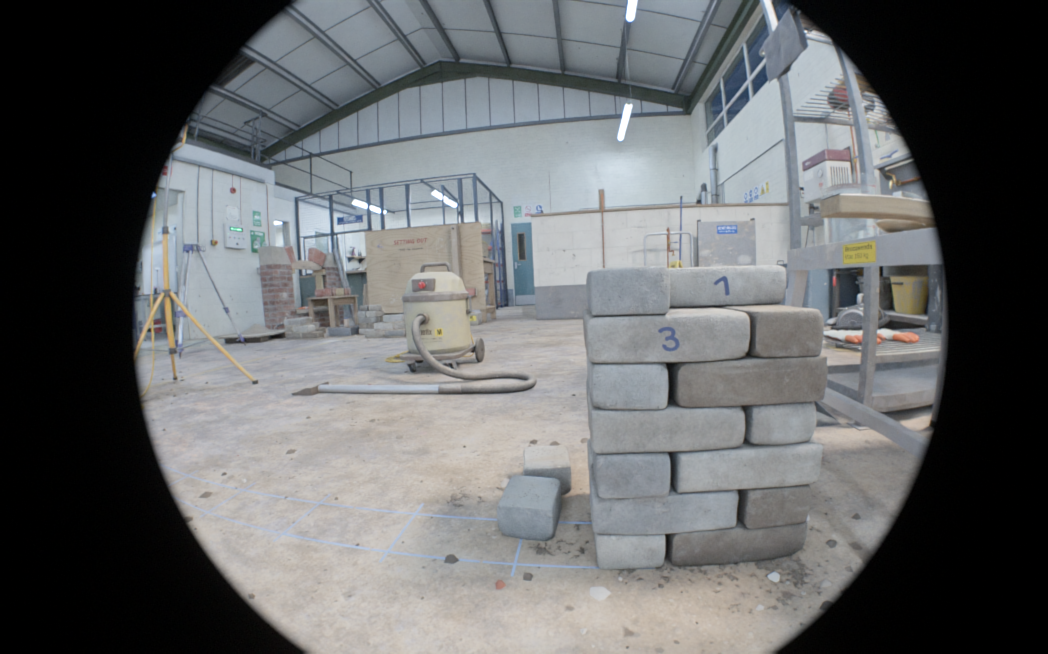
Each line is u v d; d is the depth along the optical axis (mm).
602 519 494
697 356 457
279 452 927
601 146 8027
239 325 4862
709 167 6462
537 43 7044
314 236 7346
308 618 399
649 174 7969
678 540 489
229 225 4603
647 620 408
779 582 435
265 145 8996
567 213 4399
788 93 1155
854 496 595
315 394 1520
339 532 599
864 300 872
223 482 737
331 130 8757
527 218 8407
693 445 474
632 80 7723
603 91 7761
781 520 470
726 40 5272
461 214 6325
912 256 413
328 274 5049
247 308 5016
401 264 4626
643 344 461
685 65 6652
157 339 4356
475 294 4458
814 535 516
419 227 4544
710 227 3979
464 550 560
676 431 474
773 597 410
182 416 1186
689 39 5866
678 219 4267
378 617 419
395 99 8469
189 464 807
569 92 7972
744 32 4696
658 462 473
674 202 7970
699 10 5056
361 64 7498
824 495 620
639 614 419
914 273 2321
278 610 400
